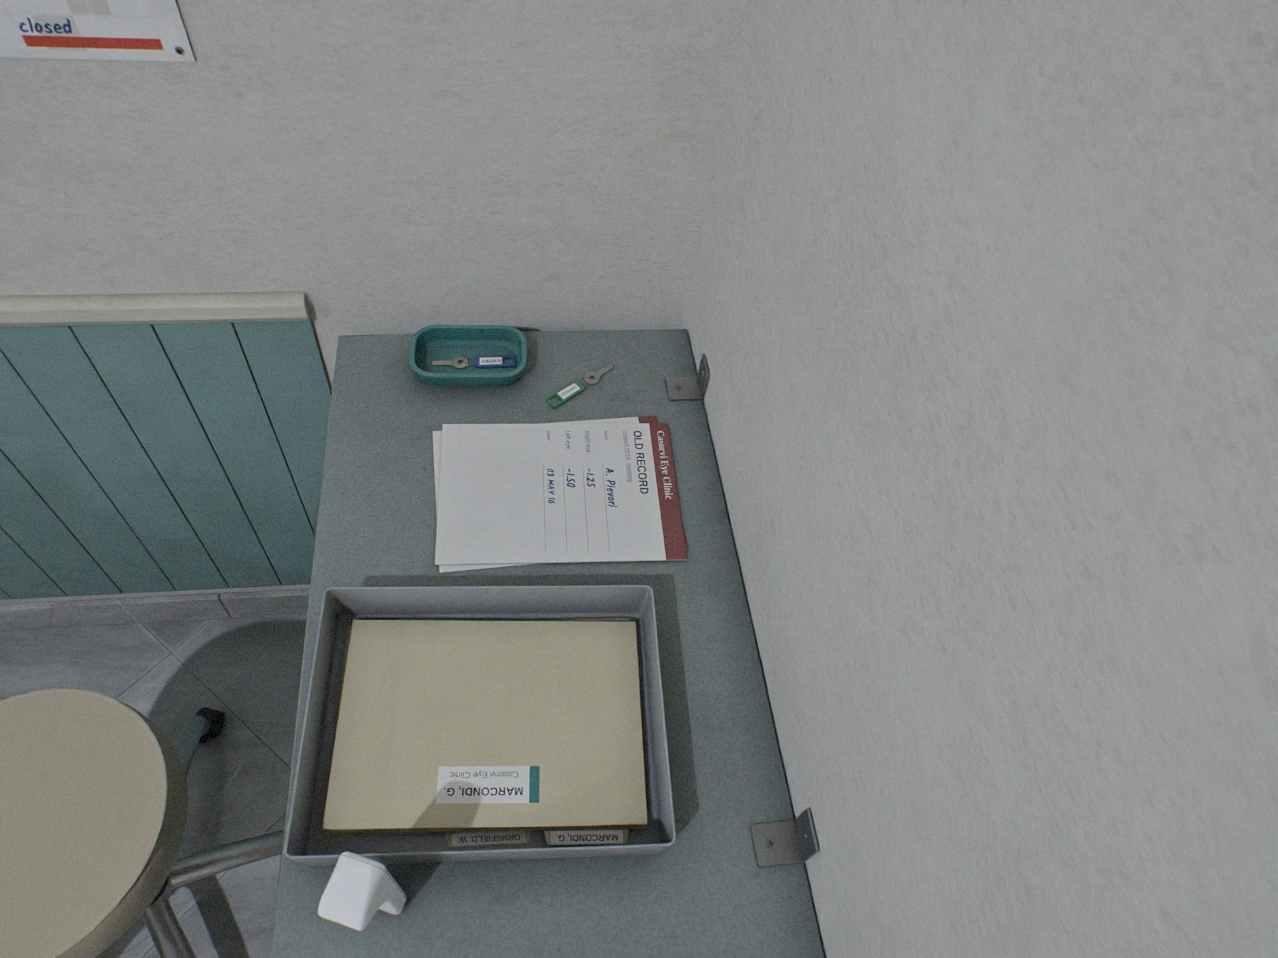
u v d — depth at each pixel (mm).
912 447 571
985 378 480
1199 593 336
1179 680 348
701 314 1145
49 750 1121
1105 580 389
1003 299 460
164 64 874
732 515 1032
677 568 991
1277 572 302
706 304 1116
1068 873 424
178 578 1713
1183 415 341
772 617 891
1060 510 420
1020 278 444
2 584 1662
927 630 560
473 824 791
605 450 1079
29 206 992
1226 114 315
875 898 657
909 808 594
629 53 918
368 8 850
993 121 461
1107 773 393
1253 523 311
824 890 767
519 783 817
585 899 776
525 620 925
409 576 956
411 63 901
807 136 734
